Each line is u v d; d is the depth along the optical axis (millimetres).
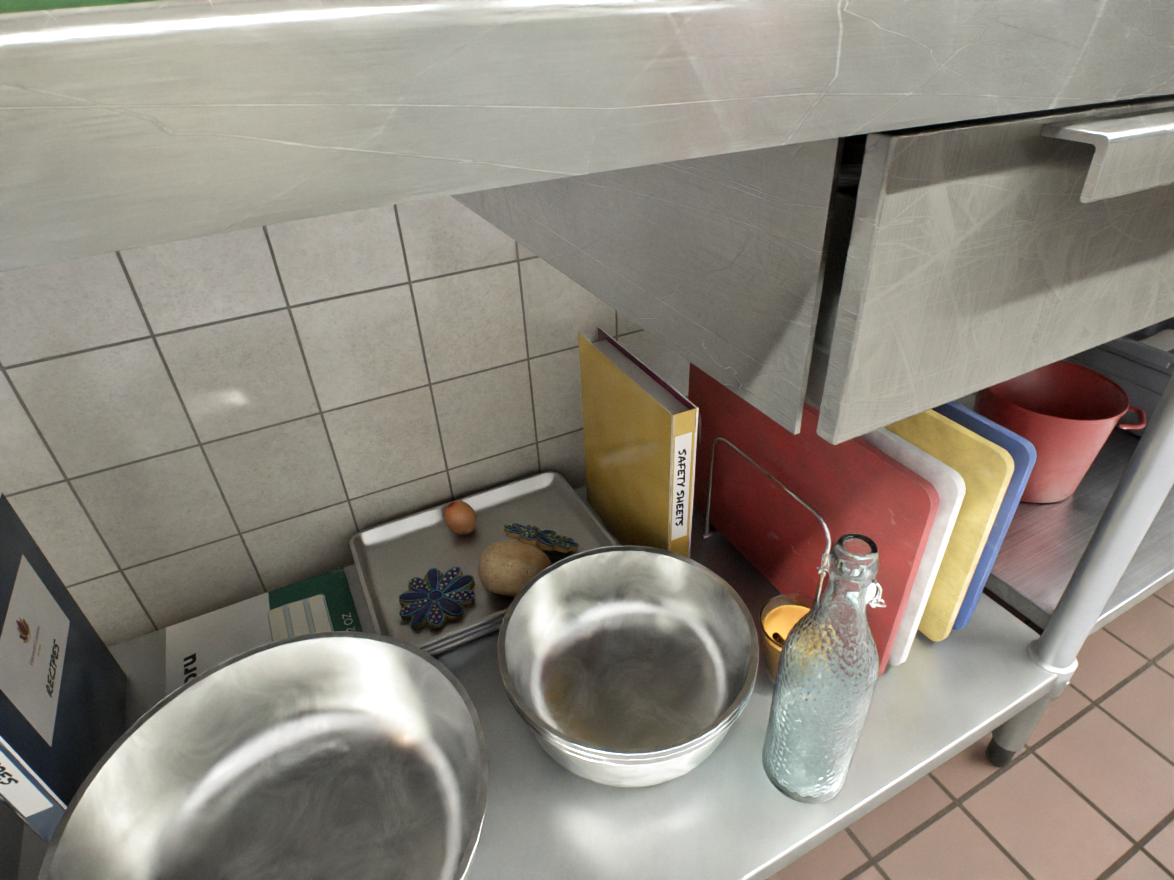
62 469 770
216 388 807
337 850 636
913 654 801
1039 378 1116
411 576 919
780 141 181
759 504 868
